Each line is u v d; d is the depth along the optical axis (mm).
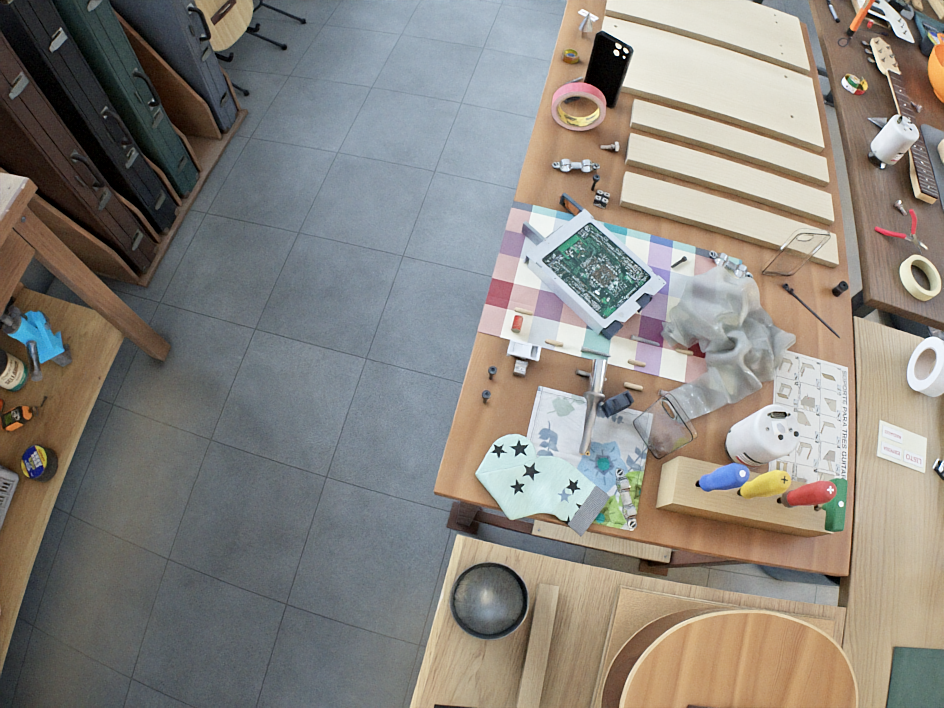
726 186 1042
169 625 1425
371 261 1939
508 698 691
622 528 792
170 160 1831
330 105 2247
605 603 748
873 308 1046
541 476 819
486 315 925
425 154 2144
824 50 1324
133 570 1482
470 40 2448
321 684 1390
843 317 952
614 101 1110
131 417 1678
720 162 1067
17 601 1234
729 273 978
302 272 1914
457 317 1863
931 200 1067
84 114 1353
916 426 866
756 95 1165
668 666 620
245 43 2425
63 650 1357
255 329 1821
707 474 723
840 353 921
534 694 681
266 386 1743
